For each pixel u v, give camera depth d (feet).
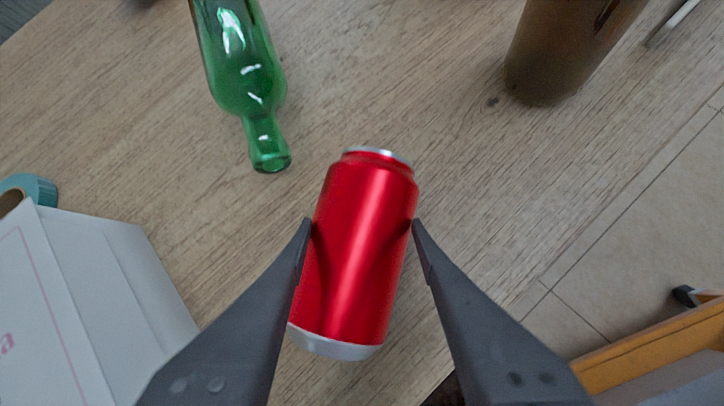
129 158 0.966
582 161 0.701
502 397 0.269
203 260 0.816
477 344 0.320
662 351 2.392
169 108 0.993
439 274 0.433
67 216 0.692
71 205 0.958
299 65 0.939
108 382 0.492
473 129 0.773
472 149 0.759
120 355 0.541
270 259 0.781
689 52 0.724
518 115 0.761
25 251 0.594
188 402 0.256
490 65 0.814
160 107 1.002
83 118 1.057
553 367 0.296
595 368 2.443
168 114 0.986
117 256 0.725
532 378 0.285
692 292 2.834
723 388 2.017
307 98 0.899
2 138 1.109
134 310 0.636
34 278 0.572
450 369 0.638
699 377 2.064
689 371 2.168
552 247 0.664
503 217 0.700
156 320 0.677
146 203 0.905
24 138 1.086
